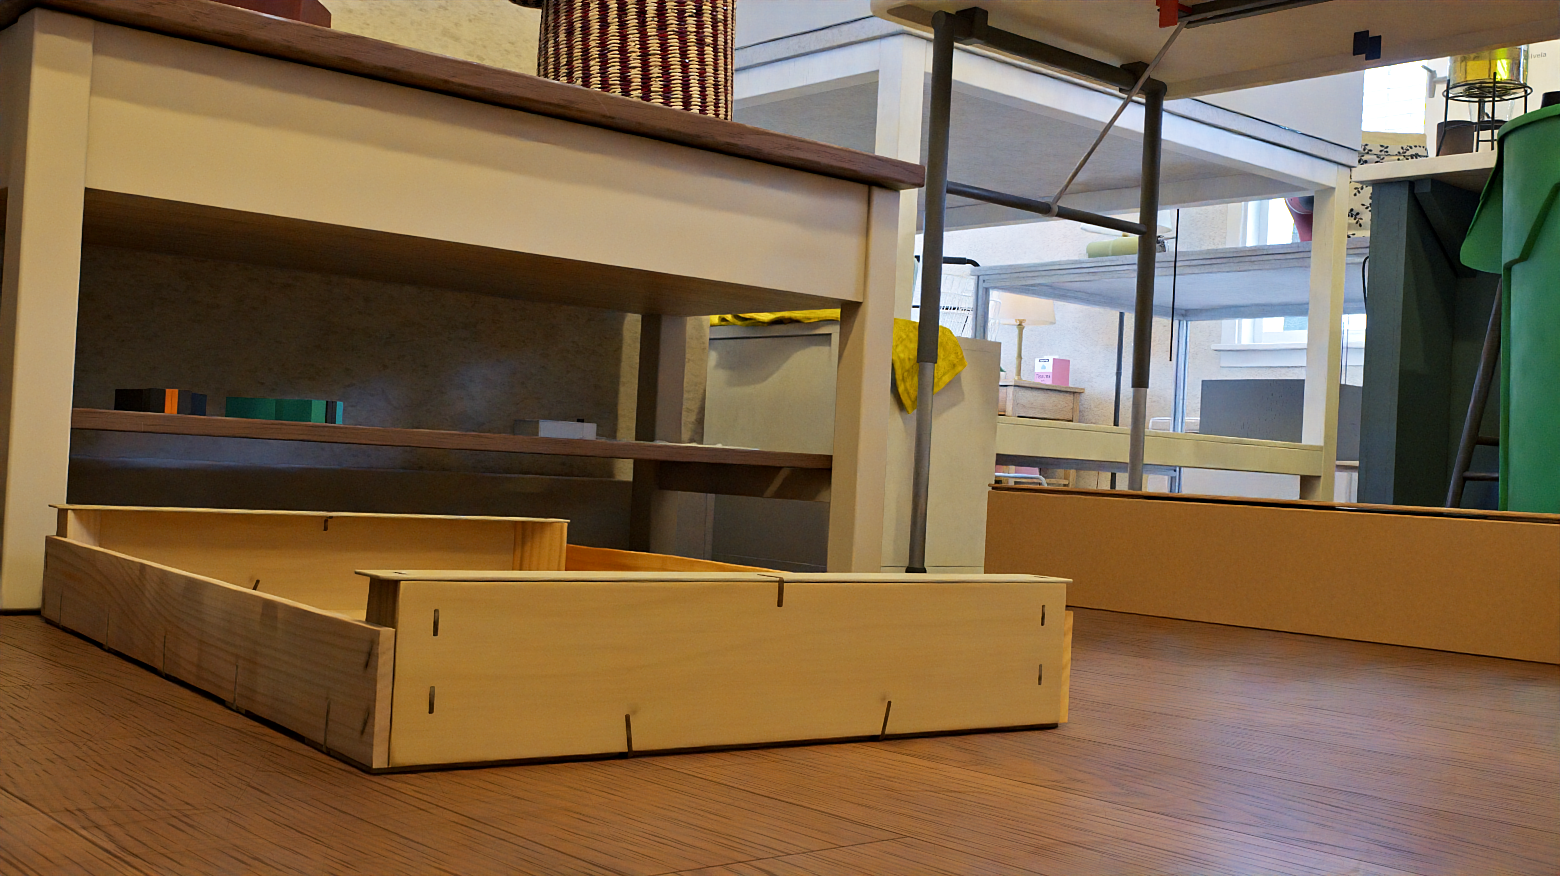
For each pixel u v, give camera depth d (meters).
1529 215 2.715
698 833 0.600
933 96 2.026
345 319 1.799
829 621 0.806
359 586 1.287
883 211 1.732
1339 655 1.410
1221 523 1.671
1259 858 0.608
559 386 1.983
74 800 0.600
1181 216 7.457
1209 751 0.852
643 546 1.992
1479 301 3.935
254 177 1.290
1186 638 1.493
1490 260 2.942
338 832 0.572
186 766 0.672
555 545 1.356
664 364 1.992
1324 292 3.309
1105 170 3.505
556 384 1.980
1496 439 3.547
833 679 0.808
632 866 0.546
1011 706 0.879
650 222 1.542
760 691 0.783
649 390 1.998
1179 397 5.943
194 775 0.655
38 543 1.185
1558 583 1.428
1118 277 4.842
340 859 0.535
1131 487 2.303
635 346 2.055
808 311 2.101
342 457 1.801
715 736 0.768
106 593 1.018
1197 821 0.670
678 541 2.089
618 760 0.737
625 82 1.575
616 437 2.039
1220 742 0.885
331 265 1.642
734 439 2.197
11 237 1.191
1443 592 1.501
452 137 1.403
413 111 1.378
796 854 0.576
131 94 1.226
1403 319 3.821
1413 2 1.935
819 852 0.581
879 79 2.531
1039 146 3.291
